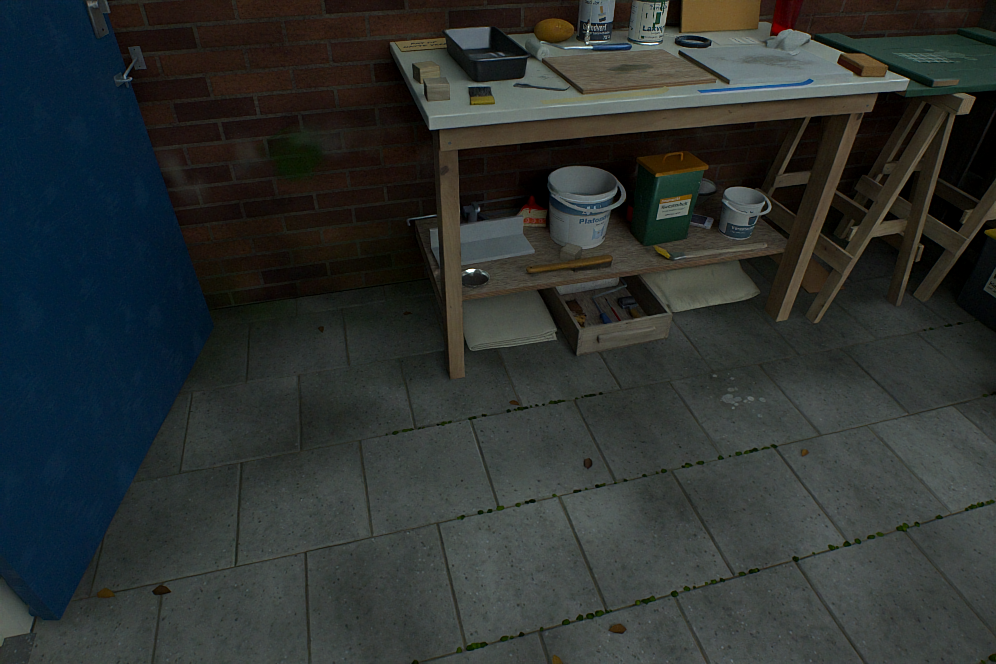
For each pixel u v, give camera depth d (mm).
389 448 1604
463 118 1265
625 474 1543
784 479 1531
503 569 1341
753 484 1519
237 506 1466
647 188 1832
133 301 1511
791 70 1483
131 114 1499
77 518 1288
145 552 1362
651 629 1239
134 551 1364
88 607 1261
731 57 1562
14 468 1111
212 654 1193
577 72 1447
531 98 1336
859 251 1873
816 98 1513
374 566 1344
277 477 1529
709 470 1554
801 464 1569
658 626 1244
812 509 1463
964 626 1237
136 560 1347
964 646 1206
